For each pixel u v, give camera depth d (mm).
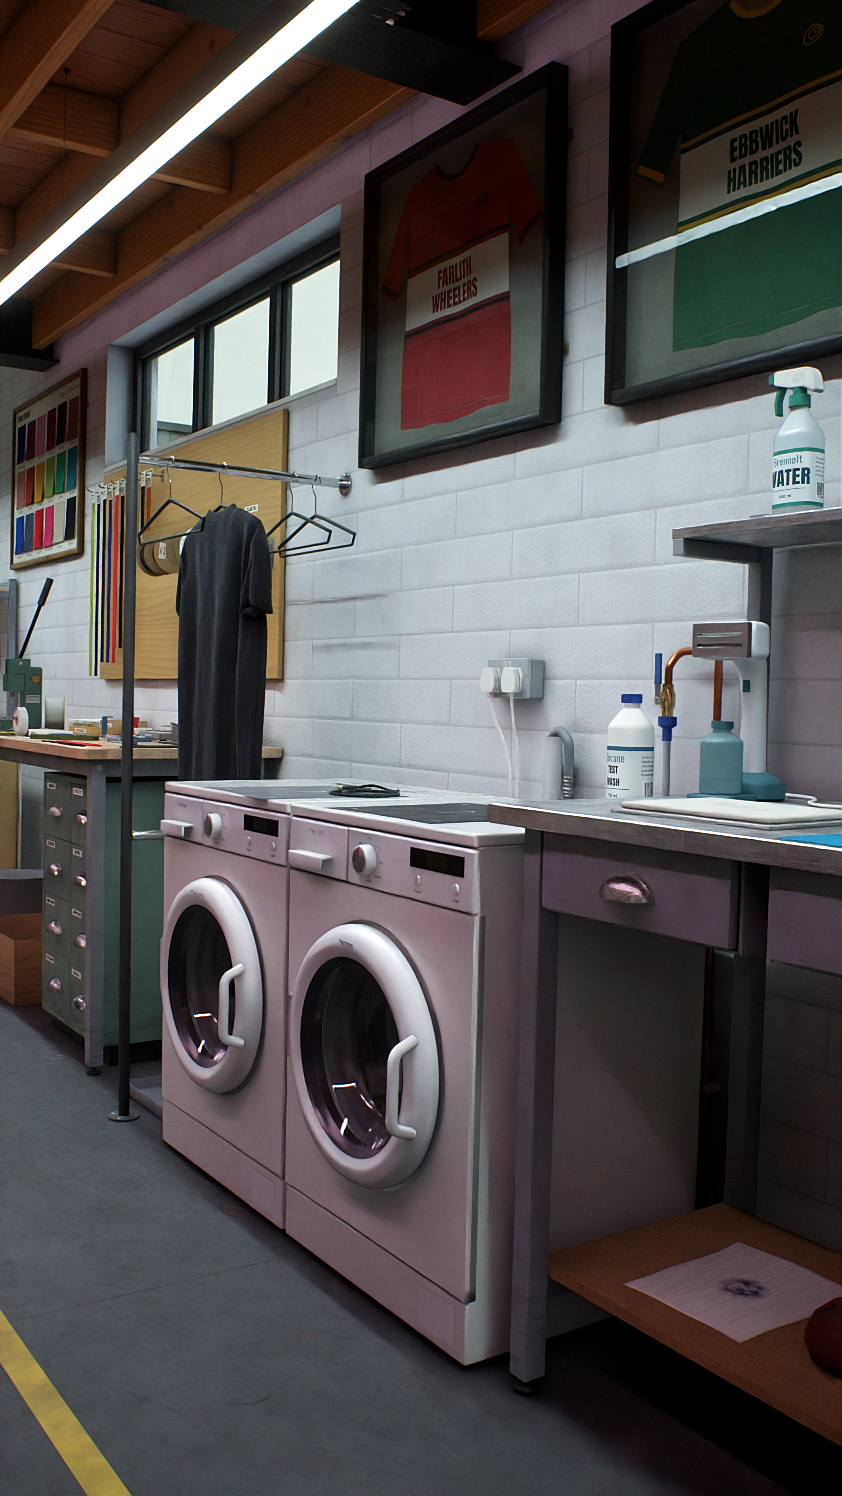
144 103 3351
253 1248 2433
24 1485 1662
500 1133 1999
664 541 2460
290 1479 1698
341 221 3476
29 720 4556
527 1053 1912
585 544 2650
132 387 5040
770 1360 1653
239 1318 2152
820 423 2152
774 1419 1865
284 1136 2482
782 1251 1994
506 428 2795
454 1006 1998
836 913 1433
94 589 5080
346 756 3453
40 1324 2105
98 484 5048
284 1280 2301
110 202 3077
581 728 2663
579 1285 1876
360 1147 2187
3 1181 2727
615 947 2116
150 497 4417
